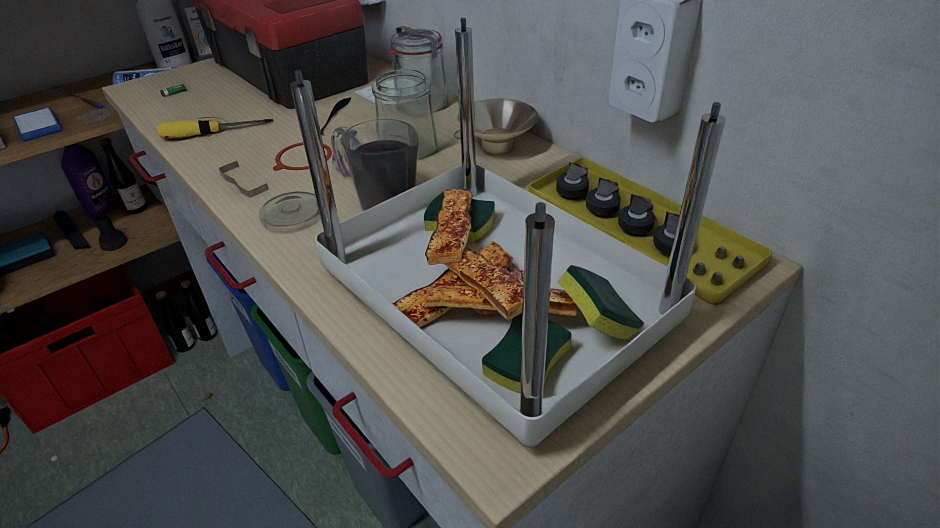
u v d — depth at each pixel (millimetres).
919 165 660
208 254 1029
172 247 2094
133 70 1582
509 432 627
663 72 795
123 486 1589
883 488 870
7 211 1723
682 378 706
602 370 616
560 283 708
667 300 708
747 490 1095
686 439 852
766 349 907
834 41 673
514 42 1069
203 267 1711
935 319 715
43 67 1619
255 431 1709
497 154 1070
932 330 723
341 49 1241
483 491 577
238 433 1706
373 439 819
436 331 716
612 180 980
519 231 862
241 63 1320
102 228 1623
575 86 1001
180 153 1109
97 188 1743
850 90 681
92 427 1736
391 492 1329
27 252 1602
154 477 1606
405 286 779
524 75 1085
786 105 744
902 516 865
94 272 1600
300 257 862
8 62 1567
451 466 599
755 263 818
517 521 582
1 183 1682
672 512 1025
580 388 599
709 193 886
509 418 590
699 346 710
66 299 1894
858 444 871
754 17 729
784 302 844
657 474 840
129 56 1737
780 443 986
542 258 463
